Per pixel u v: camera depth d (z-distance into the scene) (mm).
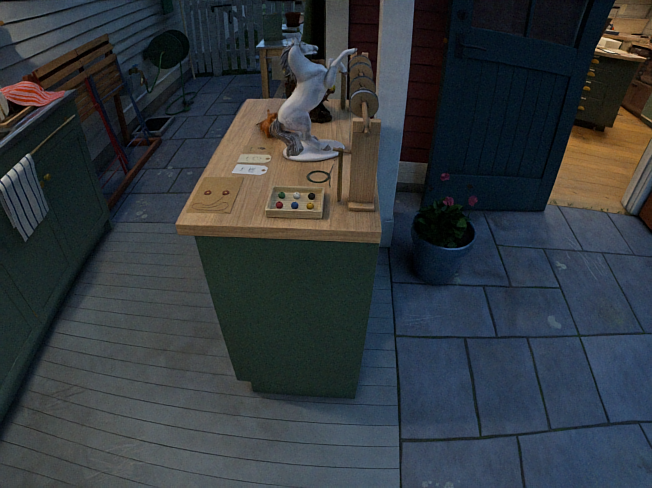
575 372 1419
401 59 1371
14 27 1573
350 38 1795
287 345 1198
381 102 1507
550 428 1254
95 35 2293
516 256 1961
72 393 1385
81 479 1122
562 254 1968
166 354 1555
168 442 1271
